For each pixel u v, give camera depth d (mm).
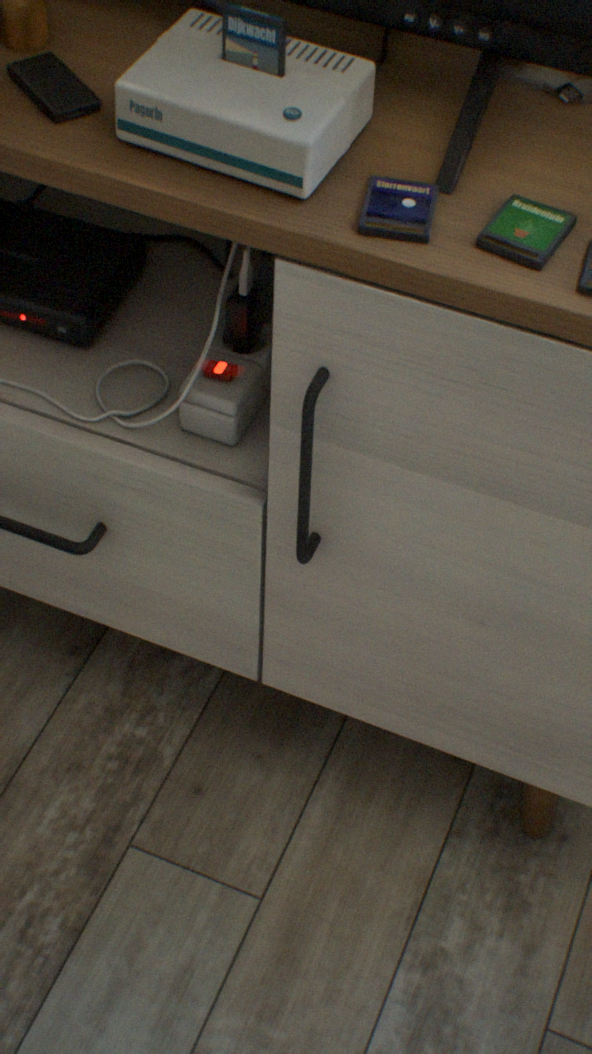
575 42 1344
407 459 1355
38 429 1500
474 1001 1450
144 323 1612
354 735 1651
